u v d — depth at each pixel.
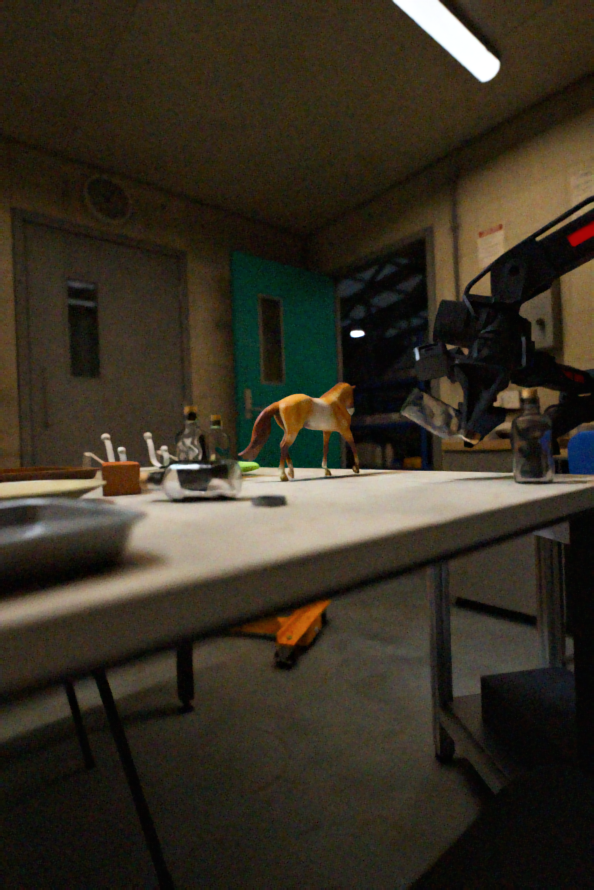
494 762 0.925
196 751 1.219
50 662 0.151
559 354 2.205
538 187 2.253
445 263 2.659
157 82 2.031
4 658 0.143
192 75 2.000
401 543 0.266
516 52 1.940
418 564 0.284
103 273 2.634
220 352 3.100
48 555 0.185
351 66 1.982
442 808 0.998
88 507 0.257
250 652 1.793
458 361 0.572
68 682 0.159
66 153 2.488
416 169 2.754
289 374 3.087
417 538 0.276
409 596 2.365
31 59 1.889
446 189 2.638
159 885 0.831
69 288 13.943
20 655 0.146
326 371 3.302
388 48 1.898
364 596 2.392
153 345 2.810
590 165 2.079
